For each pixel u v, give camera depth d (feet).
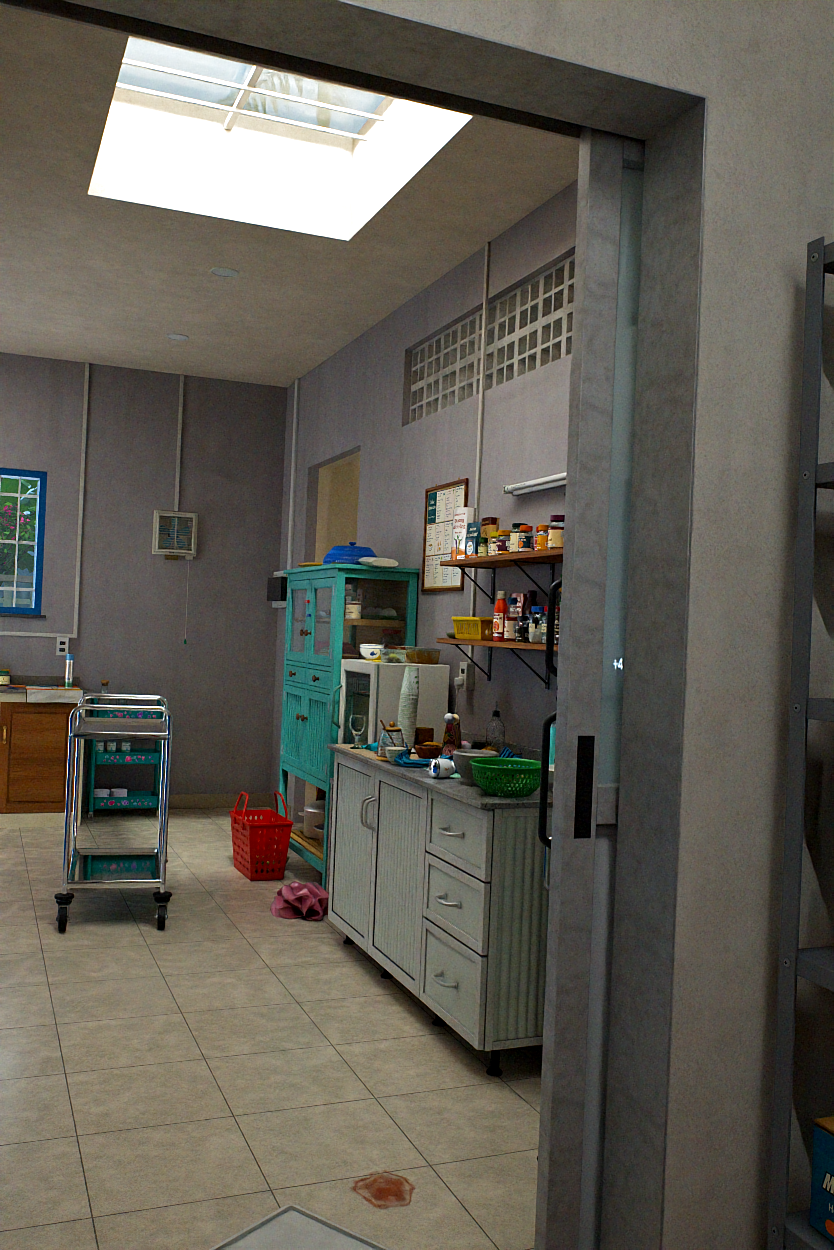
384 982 13.262
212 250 16.319
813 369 5.054
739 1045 5.265
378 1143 9.111
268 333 20.889
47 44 10.579
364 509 20.072
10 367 23.352
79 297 19.020
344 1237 5.217
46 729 22.012
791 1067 5.005
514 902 10.577
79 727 15.786
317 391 23.263
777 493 5.319
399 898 12.547
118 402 24.195
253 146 15.137
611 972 5.754
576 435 5.572
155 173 14.644
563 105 5.274
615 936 5.561
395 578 17.263
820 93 5.398
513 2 4.763
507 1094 10.187
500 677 14.585
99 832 21.687
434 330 17.266
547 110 5.331
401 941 12.408
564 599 5.617
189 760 24.850
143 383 24.393
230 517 25.151
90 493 23.990
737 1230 5.272
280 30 4.708
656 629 5.339
